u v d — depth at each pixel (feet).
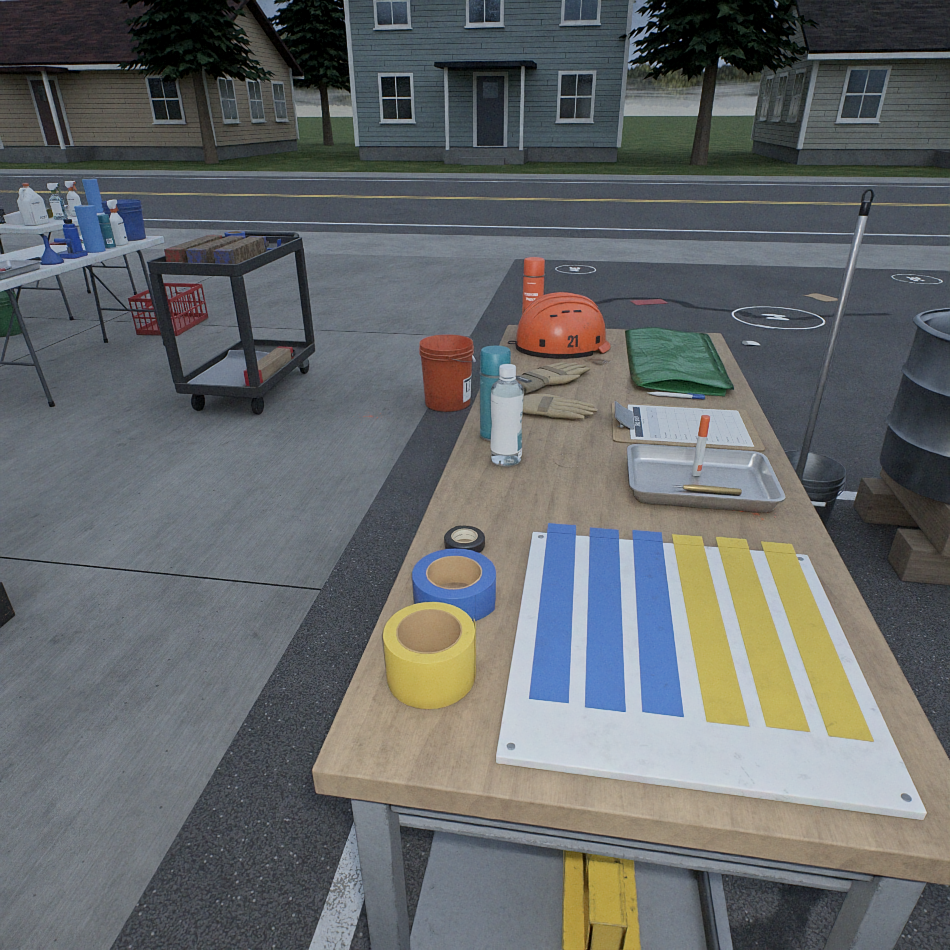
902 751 2.523
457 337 12.864
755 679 2.783
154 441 11.554
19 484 10.230
